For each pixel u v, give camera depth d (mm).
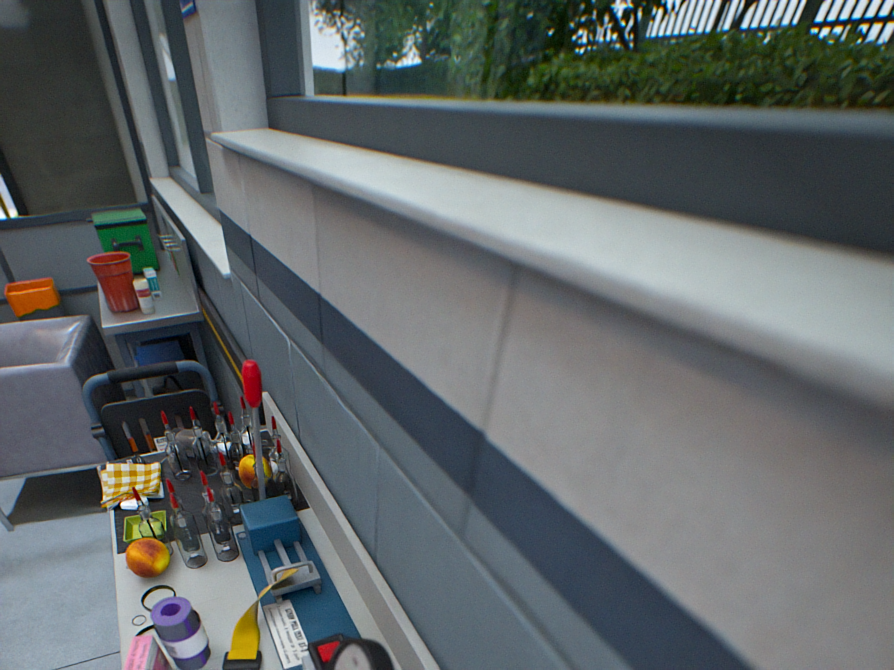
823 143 224
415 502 553
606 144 320
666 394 233
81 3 3867
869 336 160
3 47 4015
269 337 1010
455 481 453
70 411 2059
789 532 201
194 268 1905
